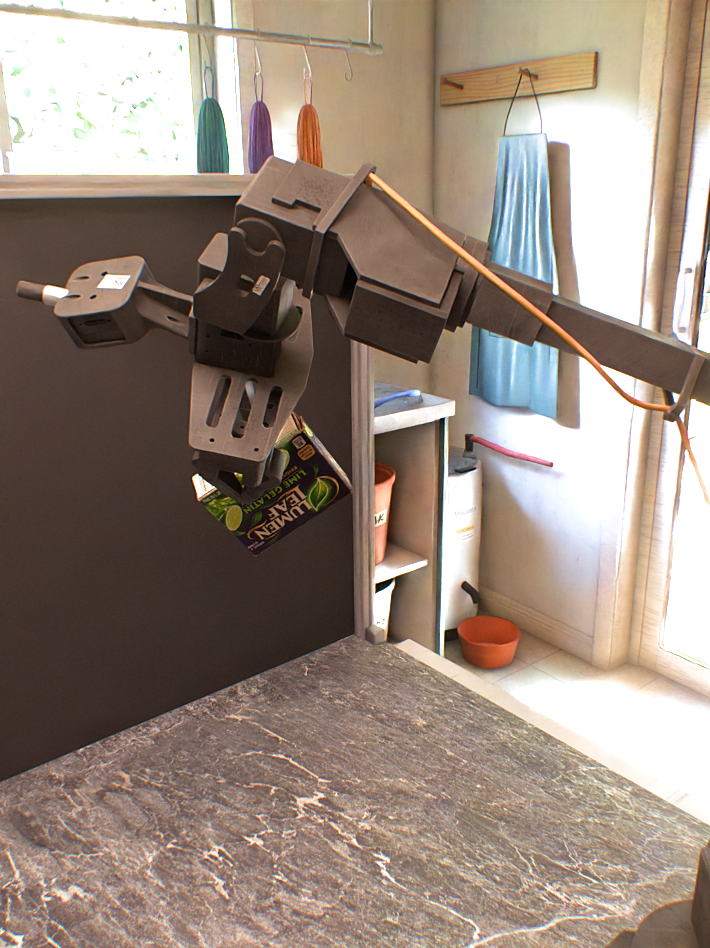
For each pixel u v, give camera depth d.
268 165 0.420
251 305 0.438
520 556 2.911
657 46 2.154
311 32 2.468
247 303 0.438
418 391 2.232
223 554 0.949
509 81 2.528
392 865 0.732
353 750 0.883
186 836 0.768
